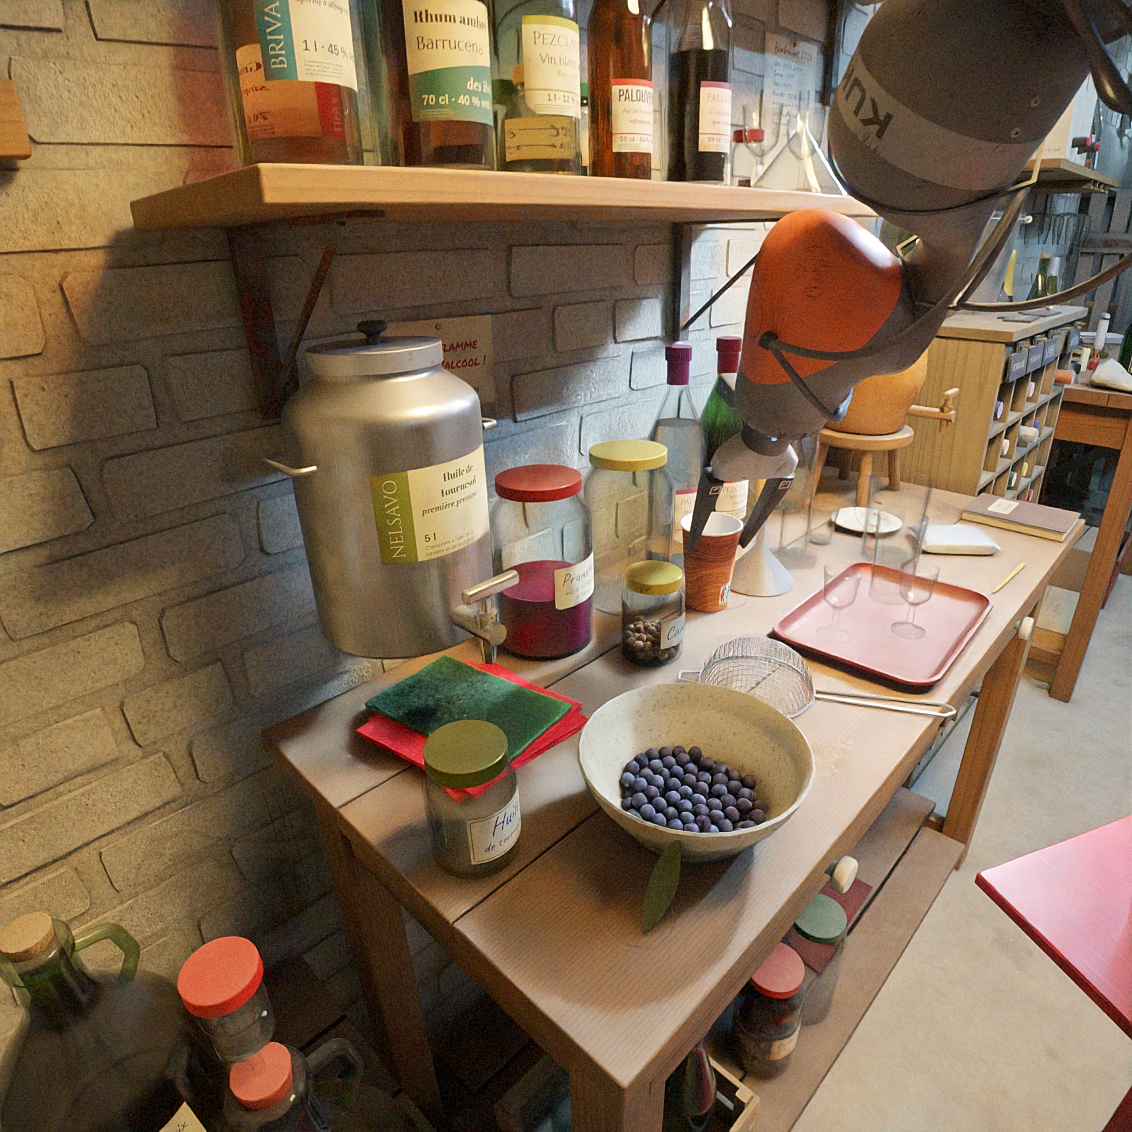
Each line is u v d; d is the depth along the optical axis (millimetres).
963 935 1348
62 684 602
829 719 720
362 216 457
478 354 820
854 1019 1102
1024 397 1454
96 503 587
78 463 569
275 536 710
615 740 634
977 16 365
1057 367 1711
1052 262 2216
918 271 584
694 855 523
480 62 475
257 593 711
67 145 502
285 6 386
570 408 959
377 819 612
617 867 557
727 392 779
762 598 967
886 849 1421
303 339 675
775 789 588
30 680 583
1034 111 390
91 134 509
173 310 585
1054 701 2023
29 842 613
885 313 564
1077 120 1629
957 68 378
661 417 1108
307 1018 775
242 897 795
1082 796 1670
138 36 510
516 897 534
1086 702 2011
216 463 647
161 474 616
